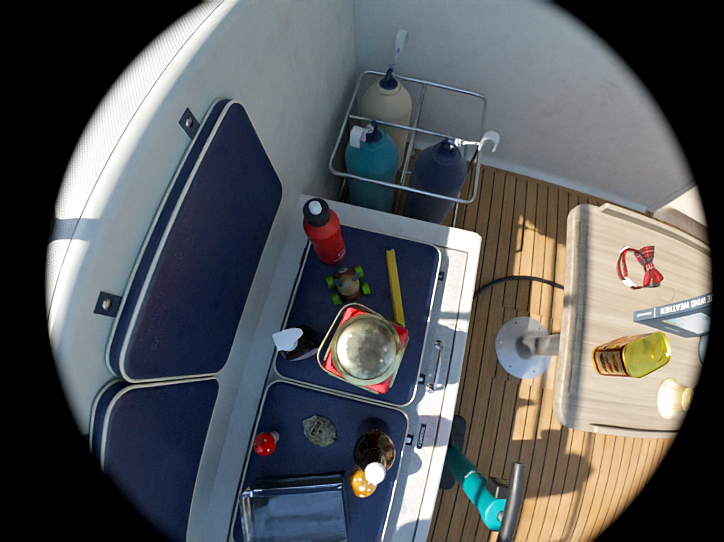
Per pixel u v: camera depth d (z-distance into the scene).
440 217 1.090
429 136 1.326
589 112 0.969
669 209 1.367
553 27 0.720
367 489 0.533
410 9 0.795
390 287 0.709
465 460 0.865
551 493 1.035
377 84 0.909
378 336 0.434
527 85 0.950
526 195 1.340
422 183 0.907
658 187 1.185
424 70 1.002
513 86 0.971
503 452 1.072
